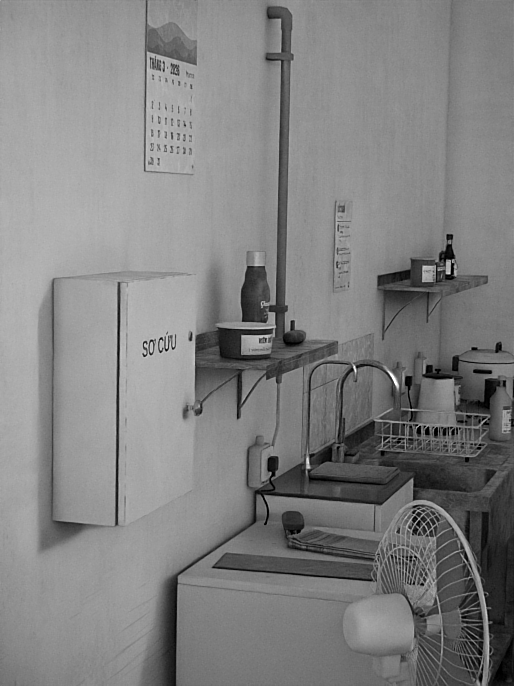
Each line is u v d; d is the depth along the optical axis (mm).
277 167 3877
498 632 4944
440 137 6142
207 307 3393
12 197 2420
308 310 4253
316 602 3097
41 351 2556
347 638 2369
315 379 4358
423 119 5766
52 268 2582
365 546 3445
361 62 4722
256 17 3635
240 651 3164
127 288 2541
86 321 2570
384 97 5073
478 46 6226
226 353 3191
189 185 3234
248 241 3667
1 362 2413
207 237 3367
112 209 2826
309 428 4083
